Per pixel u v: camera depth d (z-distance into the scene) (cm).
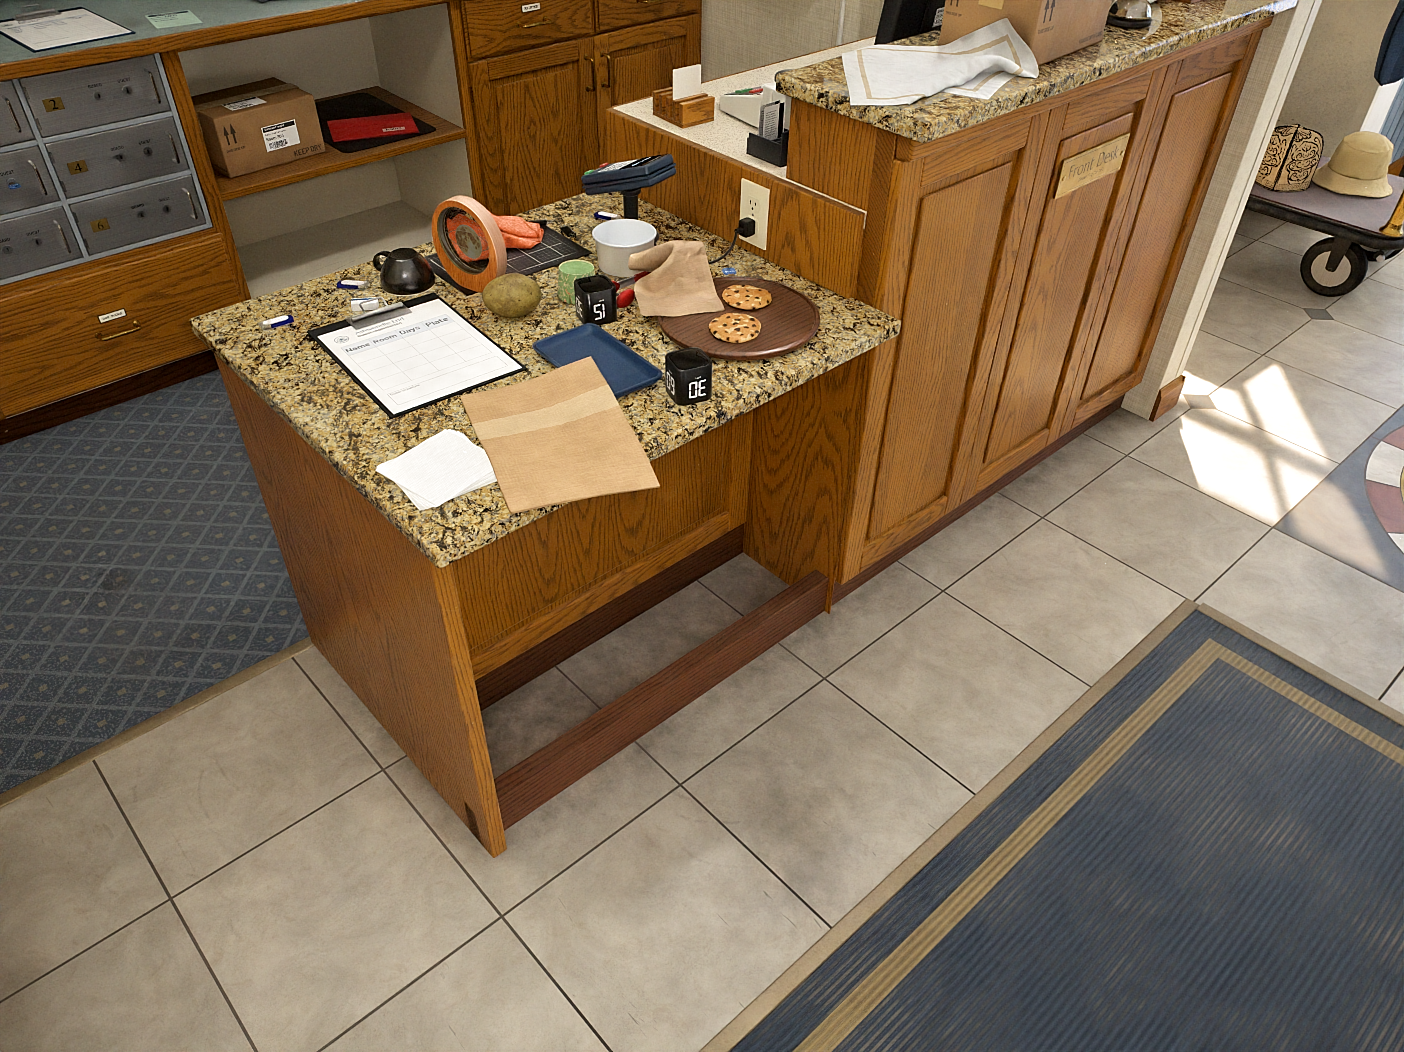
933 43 184.2
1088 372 257.1
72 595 228.5
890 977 165.2
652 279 175.1
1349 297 346.8
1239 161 241.2
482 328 170.0
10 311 249.4
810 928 171.4
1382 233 320.8
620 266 183.3
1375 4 347.3
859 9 300.9
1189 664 218.1
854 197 171.1
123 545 241.5
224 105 276.0
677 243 173.8
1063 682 213.7
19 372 257.6
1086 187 206.7
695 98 199.9
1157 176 226.6
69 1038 156.0
